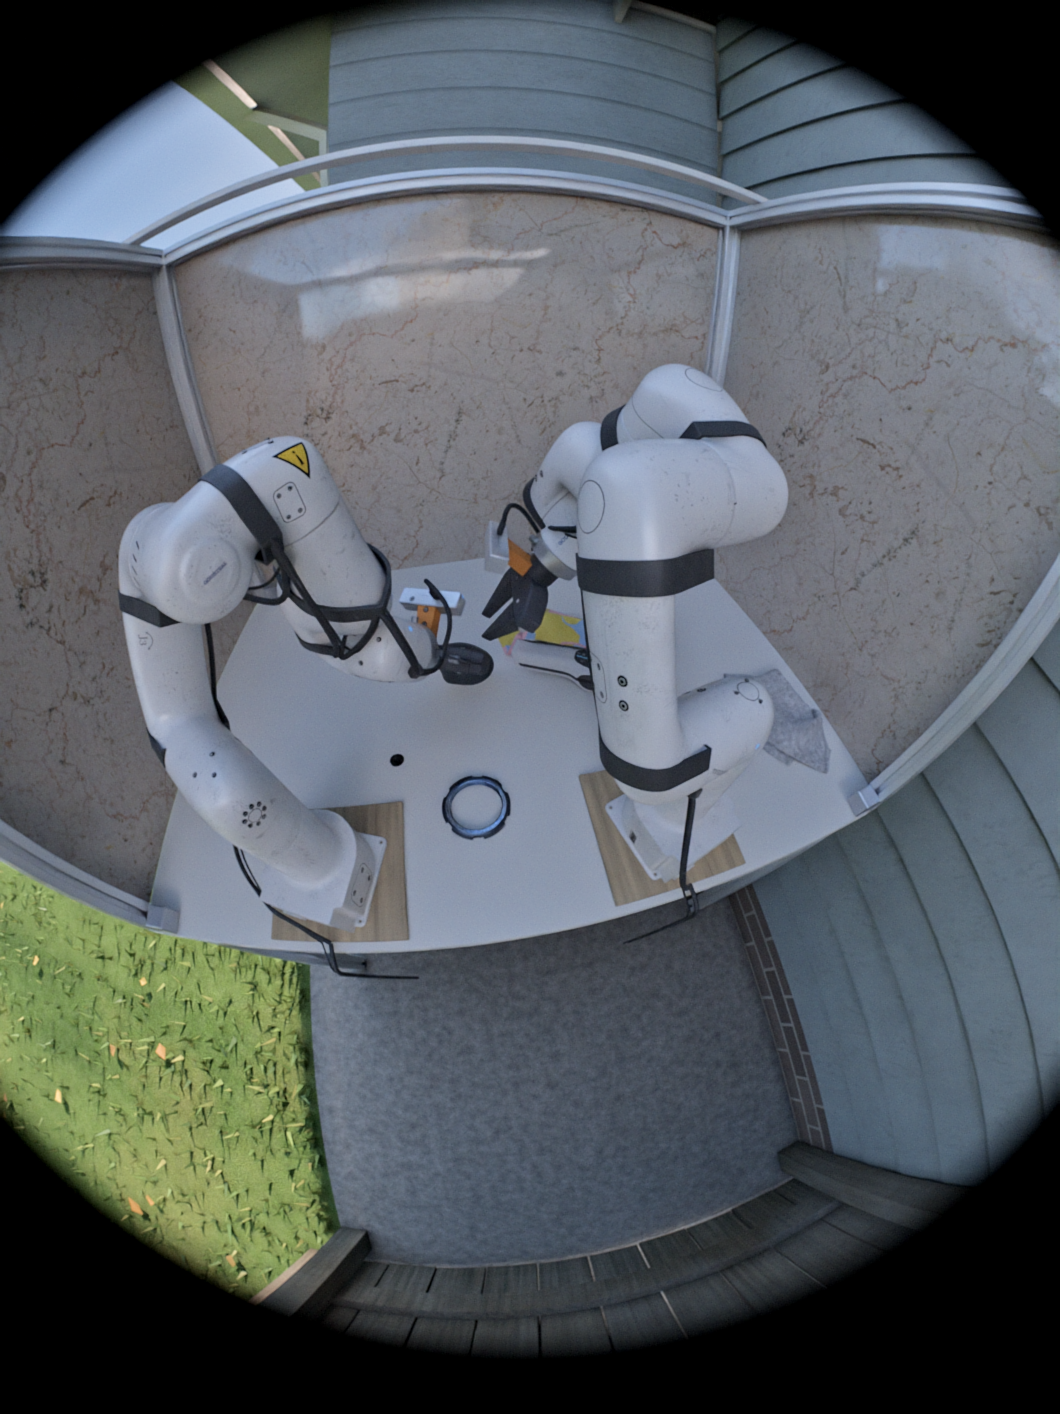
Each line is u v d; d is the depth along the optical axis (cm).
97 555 36.0
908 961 41.0
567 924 41.8
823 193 19.0
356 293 49.3
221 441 62.5
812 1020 63.7
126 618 22.0
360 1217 33.6
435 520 91.2
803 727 56.7
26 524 21.2
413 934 40.6
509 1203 44.4
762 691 30.1
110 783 36.1
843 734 58.0
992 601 26.6
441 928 41.3
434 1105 69.9
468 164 41.7
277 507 21.3
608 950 108.0
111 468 36.1
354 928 39.4
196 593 17.7
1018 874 23.3
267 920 39.4
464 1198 45.1
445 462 81.1
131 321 28.6
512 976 102.8
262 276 40.2
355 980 98.1
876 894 54.4
